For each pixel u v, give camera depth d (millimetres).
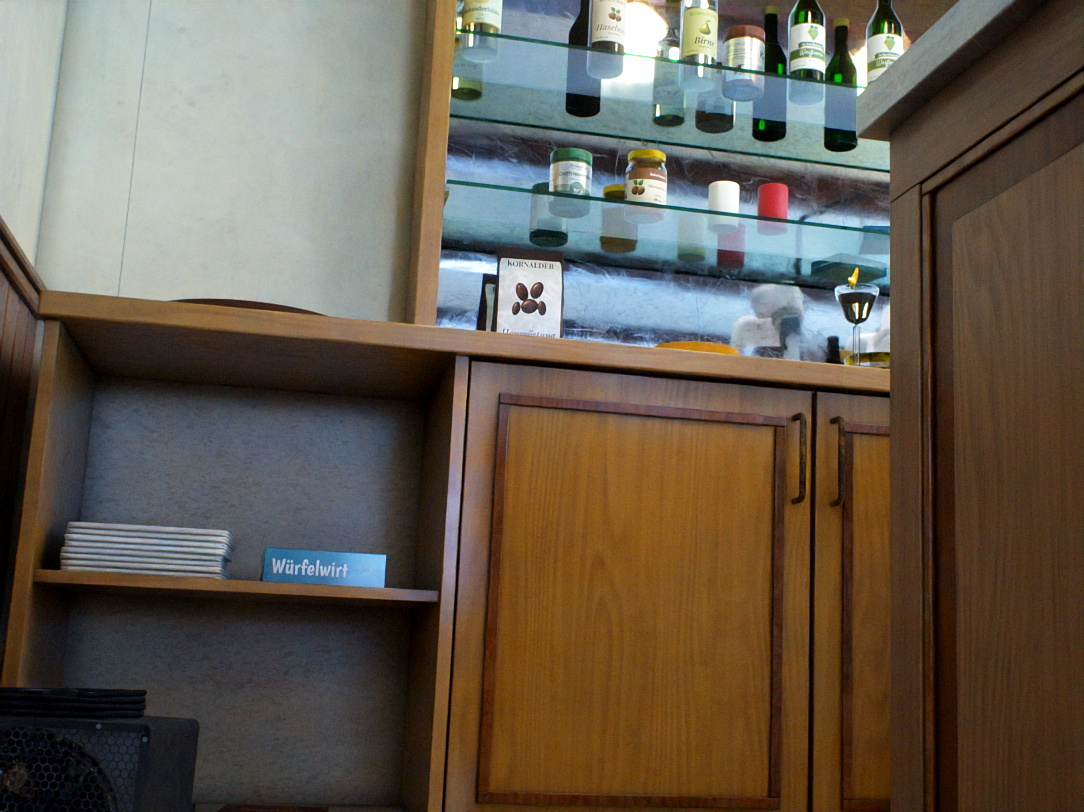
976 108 1022
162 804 1584
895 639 1081
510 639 2072
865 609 2209
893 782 1064
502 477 2108
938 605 1031
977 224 1011
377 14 2682
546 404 2145
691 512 2172
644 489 2162
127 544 2047
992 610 943
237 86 2593
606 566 2126
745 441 2215
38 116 2369
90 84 2531
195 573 2051
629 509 2150
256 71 2607
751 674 2147
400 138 2647
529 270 2516
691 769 2098
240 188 2559
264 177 2573
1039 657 881
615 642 2107
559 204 2536
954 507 1019
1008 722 911
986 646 947
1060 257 896
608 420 2169
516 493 2115
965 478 996
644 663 2112
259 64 2611
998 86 992
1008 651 919
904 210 1131
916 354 1087
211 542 2072
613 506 2146
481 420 2123
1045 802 860
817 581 2199
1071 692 843
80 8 2553
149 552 2050
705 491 2184
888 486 2257
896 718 1068
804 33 2709
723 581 2164
